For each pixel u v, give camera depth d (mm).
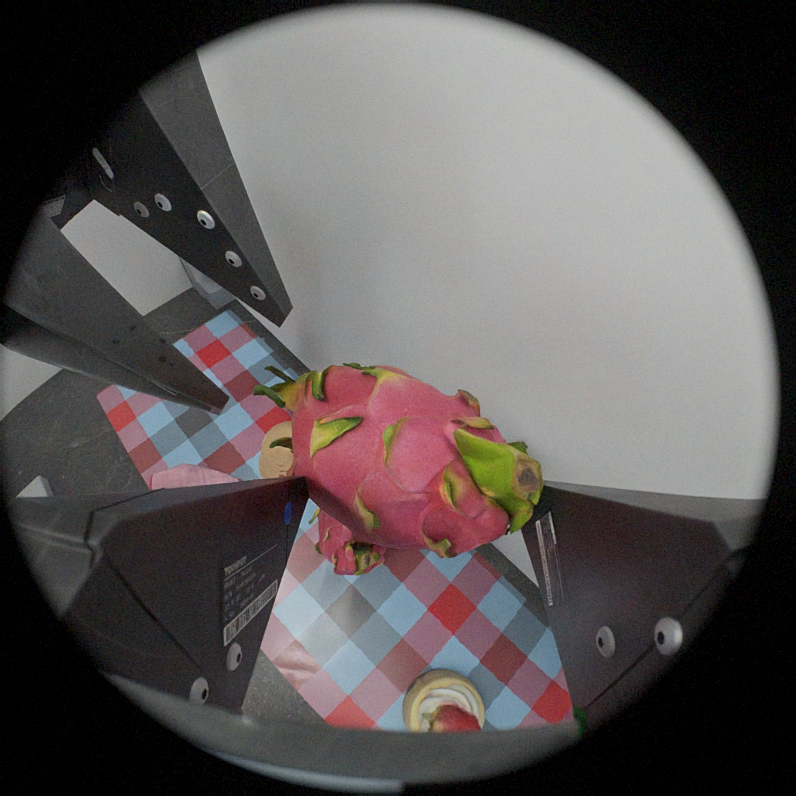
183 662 54
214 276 124
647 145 90
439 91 127
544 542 95
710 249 94
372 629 350
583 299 142
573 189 117
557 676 333
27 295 58
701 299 106
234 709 69
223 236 103
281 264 346
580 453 201
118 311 77
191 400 113
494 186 139
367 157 177
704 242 95
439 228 175
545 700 321
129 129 77
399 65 129
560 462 220
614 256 121
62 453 414
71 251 65
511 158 126
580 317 148
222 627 67
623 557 58
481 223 155
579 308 146
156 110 72
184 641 55
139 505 52
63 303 66
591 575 68
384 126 157
